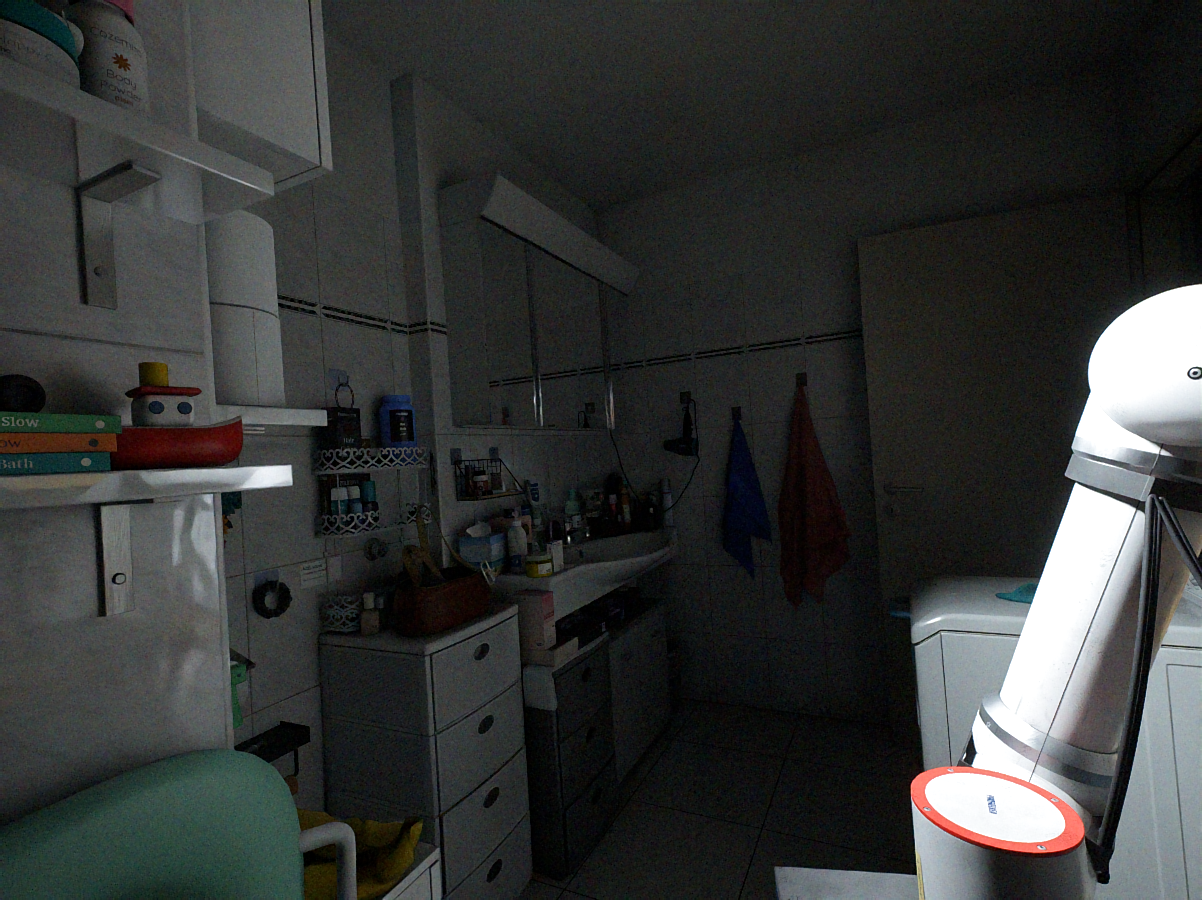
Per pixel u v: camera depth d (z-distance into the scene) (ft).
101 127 1.161
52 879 1.135
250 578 4.657
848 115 7.697
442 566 6.200
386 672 4.793
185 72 1.627
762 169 8.853
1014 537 7.193
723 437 9.160
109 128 1.170
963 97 7.484
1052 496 7.060
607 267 8.745
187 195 1.446
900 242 7.575
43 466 1.051
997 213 7.580
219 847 1.402
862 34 6.197
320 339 5.366
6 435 1.016
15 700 1.243
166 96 1.579
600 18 5.716
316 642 5.138
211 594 1.595
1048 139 7.343
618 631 7.144
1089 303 6.919
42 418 1.063
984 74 7.042
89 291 1.385
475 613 5.274
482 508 6.831
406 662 4.695
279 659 4.830
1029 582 4.683
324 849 2.143
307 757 5.003
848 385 8.359
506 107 7.028
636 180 9.092
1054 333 7.035
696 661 9.421
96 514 1.382
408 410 5.769
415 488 6.301
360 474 5.505
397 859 2.102
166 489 1.215
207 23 1.823
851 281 8.317
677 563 9.530
